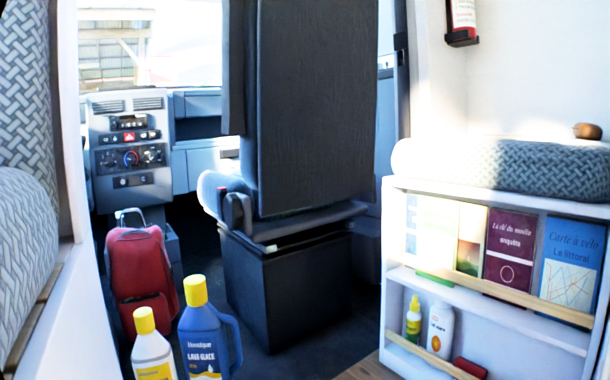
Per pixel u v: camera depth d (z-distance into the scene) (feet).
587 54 2.184
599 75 2.125
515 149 1.606
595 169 1.211
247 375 2.676
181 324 2.251
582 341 1.342
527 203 1.543
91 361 0.776
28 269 0.474
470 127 3.403
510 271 1.837
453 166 1.950
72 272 0.769
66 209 1.124
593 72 2.165
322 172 2.762
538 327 1.557
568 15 2.264
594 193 1.227
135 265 3.001
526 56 2.696
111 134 3.949
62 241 1.060
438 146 2.077
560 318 1.400
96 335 0.957
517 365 1.871
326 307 3.350
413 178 2.300
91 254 1.193
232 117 2.311
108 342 1.218
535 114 2.713
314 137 2.637
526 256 1.732
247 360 2.885
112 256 2.896
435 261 2.316
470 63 3.276
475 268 2.095
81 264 0.920
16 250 0.433
